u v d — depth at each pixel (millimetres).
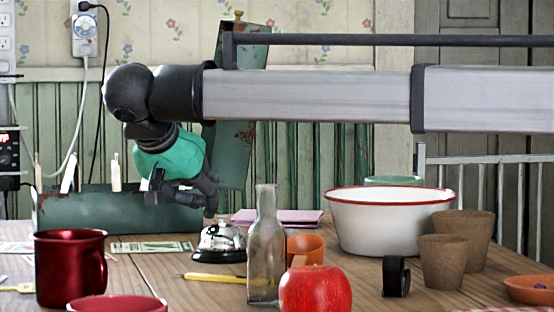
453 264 1684
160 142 1809
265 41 1707
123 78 1738
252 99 1695
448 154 5235
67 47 3629
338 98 1665
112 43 3652
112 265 1854
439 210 1909
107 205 2092
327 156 3795
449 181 5247
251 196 3764
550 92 1586
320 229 2161
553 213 5328
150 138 1794
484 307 1570
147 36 3669
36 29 3608
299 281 1429
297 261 1749
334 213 1938
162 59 3684
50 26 3615
